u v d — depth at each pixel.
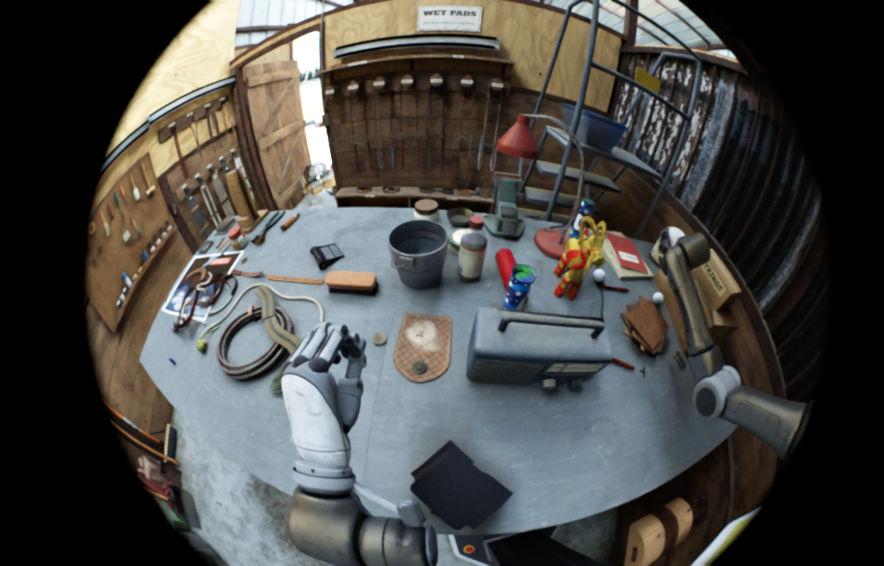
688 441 0.321
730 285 0.396
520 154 0.606
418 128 1.634
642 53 0.670
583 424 0.407
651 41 1.717
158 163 0.470
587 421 0.411
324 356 0.184
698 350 0.298
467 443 0.386
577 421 0.413
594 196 1.731
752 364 0.321
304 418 0.156
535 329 0.391
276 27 0.876
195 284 0.552
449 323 0.564
